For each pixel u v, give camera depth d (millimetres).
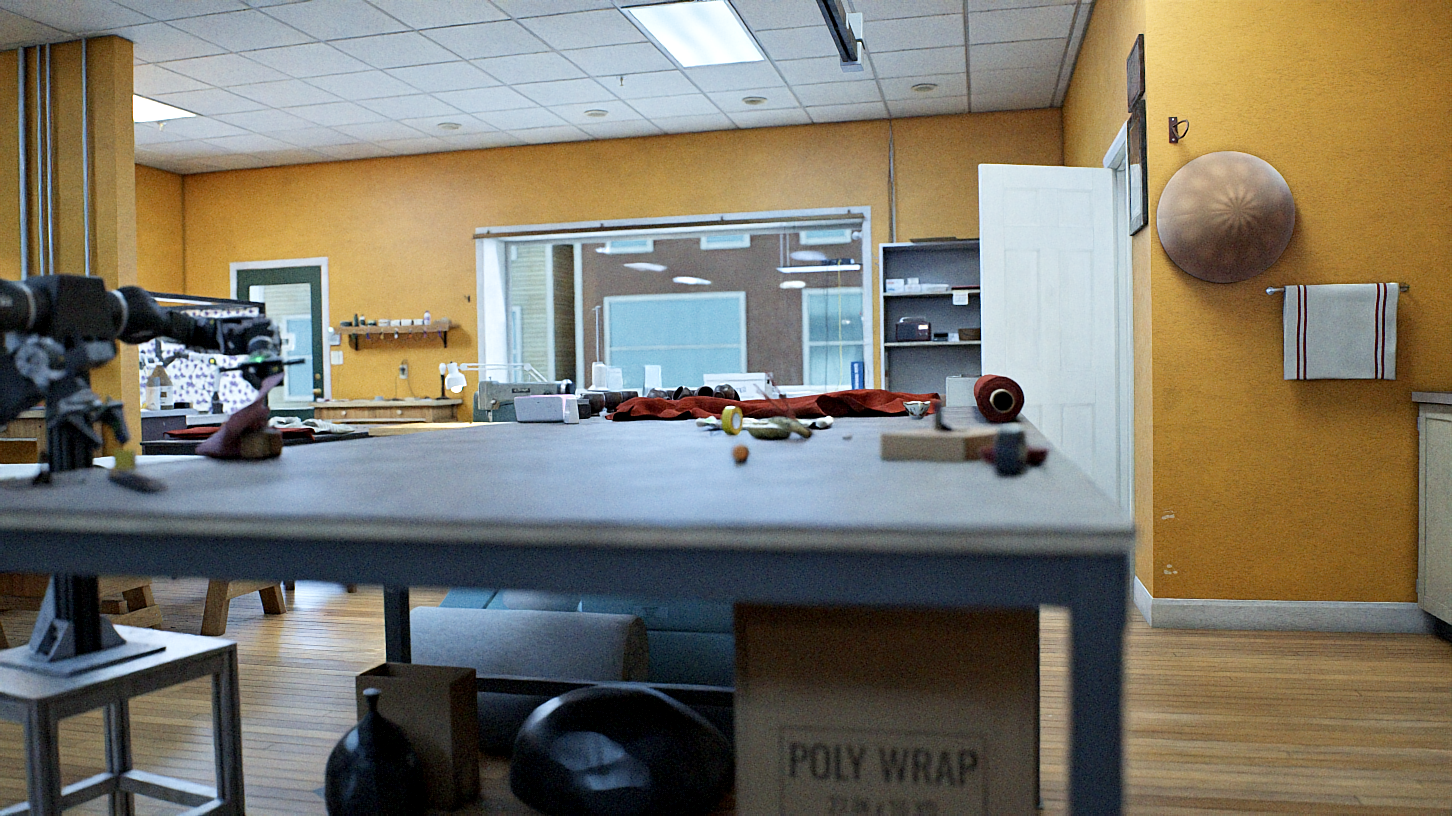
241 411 2060
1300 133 3921
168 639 2237
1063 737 2895
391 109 7693
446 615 3214
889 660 1614
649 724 2342
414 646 3138
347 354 9458
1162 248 4050
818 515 1102
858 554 1044
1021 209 5157
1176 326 4047
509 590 1131
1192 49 4000
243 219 9671
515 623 3146
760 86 7310
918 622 1604
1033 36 6276
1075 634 993
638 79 7075
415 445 2415
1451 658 3522
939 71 7003
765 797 1659
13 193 6030
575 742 2328
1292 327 3888
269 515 1182
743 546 1070
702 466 1721
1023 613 1573
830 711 1634
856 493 1295
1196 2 3991
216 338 2368
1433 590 3727
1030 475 1470
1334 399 3923
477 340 9158
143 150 8761
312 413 9560
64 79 5922
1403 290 3852
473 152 9115
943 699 1600
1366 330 3829
